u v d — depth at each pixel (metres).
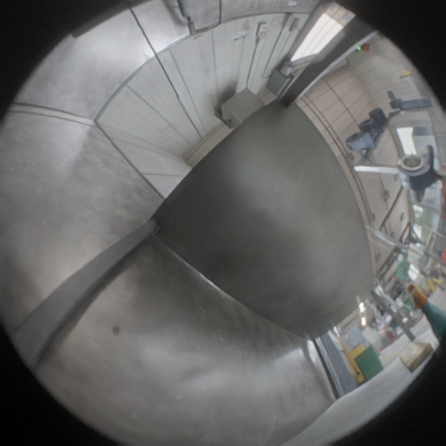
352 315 5.123
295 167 0.378
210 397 0.136
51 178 0.166
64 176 0.216
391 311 0.344
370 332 5.442
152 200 0.604
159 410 0.062
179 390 0.124
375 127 1.604
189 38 0.380
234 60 0.899
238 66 1.051
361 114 2.233
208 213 0.419
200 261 0.467
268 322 0.582
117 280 0.230
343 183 0.387
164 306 0.282
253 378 0.239
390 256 3.338
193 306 0.354
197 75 0.892
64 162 0.226
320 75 0.135
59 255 0.135
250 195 0.404
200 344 0.260
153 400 0.077
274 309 0.551
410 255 1.277
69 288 0.098
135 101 0.708
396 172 1.076
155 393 0.093
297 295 0.529
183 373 0.165
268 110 0.326
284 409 0.137
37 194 0.115
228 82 1.329
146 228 0.352
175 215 0.420
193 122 1.820
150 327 0.211
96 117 0.521
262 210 0.417
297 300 0.540
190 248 0.453
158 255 0.400
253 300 0.527
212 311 0.393
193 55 0.592
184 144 2.307
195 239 0.443
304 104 2.399
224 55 0.753
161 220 0.424
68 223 0.187
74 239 0.186
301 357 0.479
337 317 0.635
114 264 0.200
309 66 0.130
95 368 0.063
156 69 0.541
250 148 0.364
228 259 0.465
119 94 0.523
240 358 0.291
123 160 0.603
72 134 0.294
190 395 0.123
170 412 0.068
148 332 0.198
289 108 0.320
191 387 0.143
